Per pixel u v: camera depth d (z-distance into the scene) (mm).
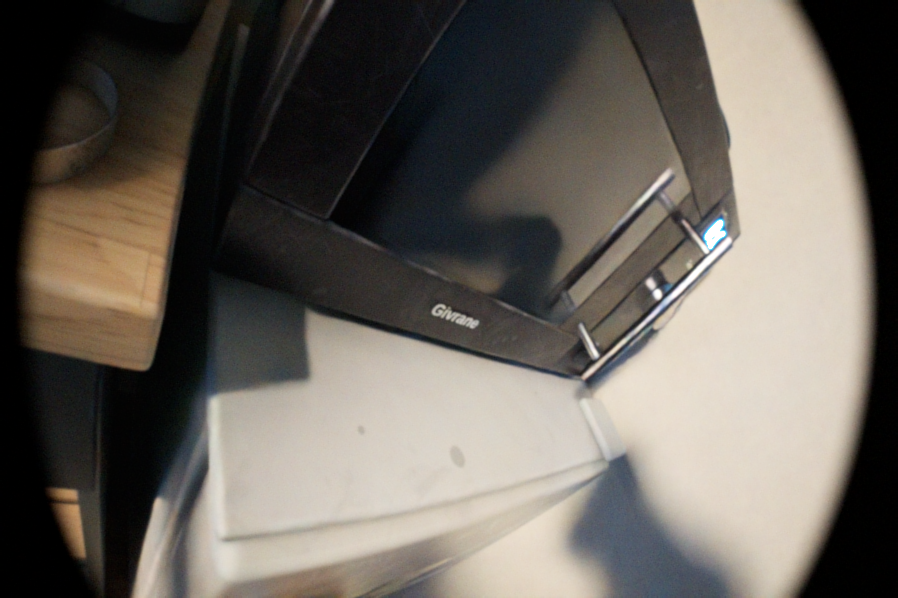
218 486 134
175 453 218
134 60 147
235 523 130
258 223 163
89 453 153
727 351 461
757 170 461
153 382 385
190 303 241
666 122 212
